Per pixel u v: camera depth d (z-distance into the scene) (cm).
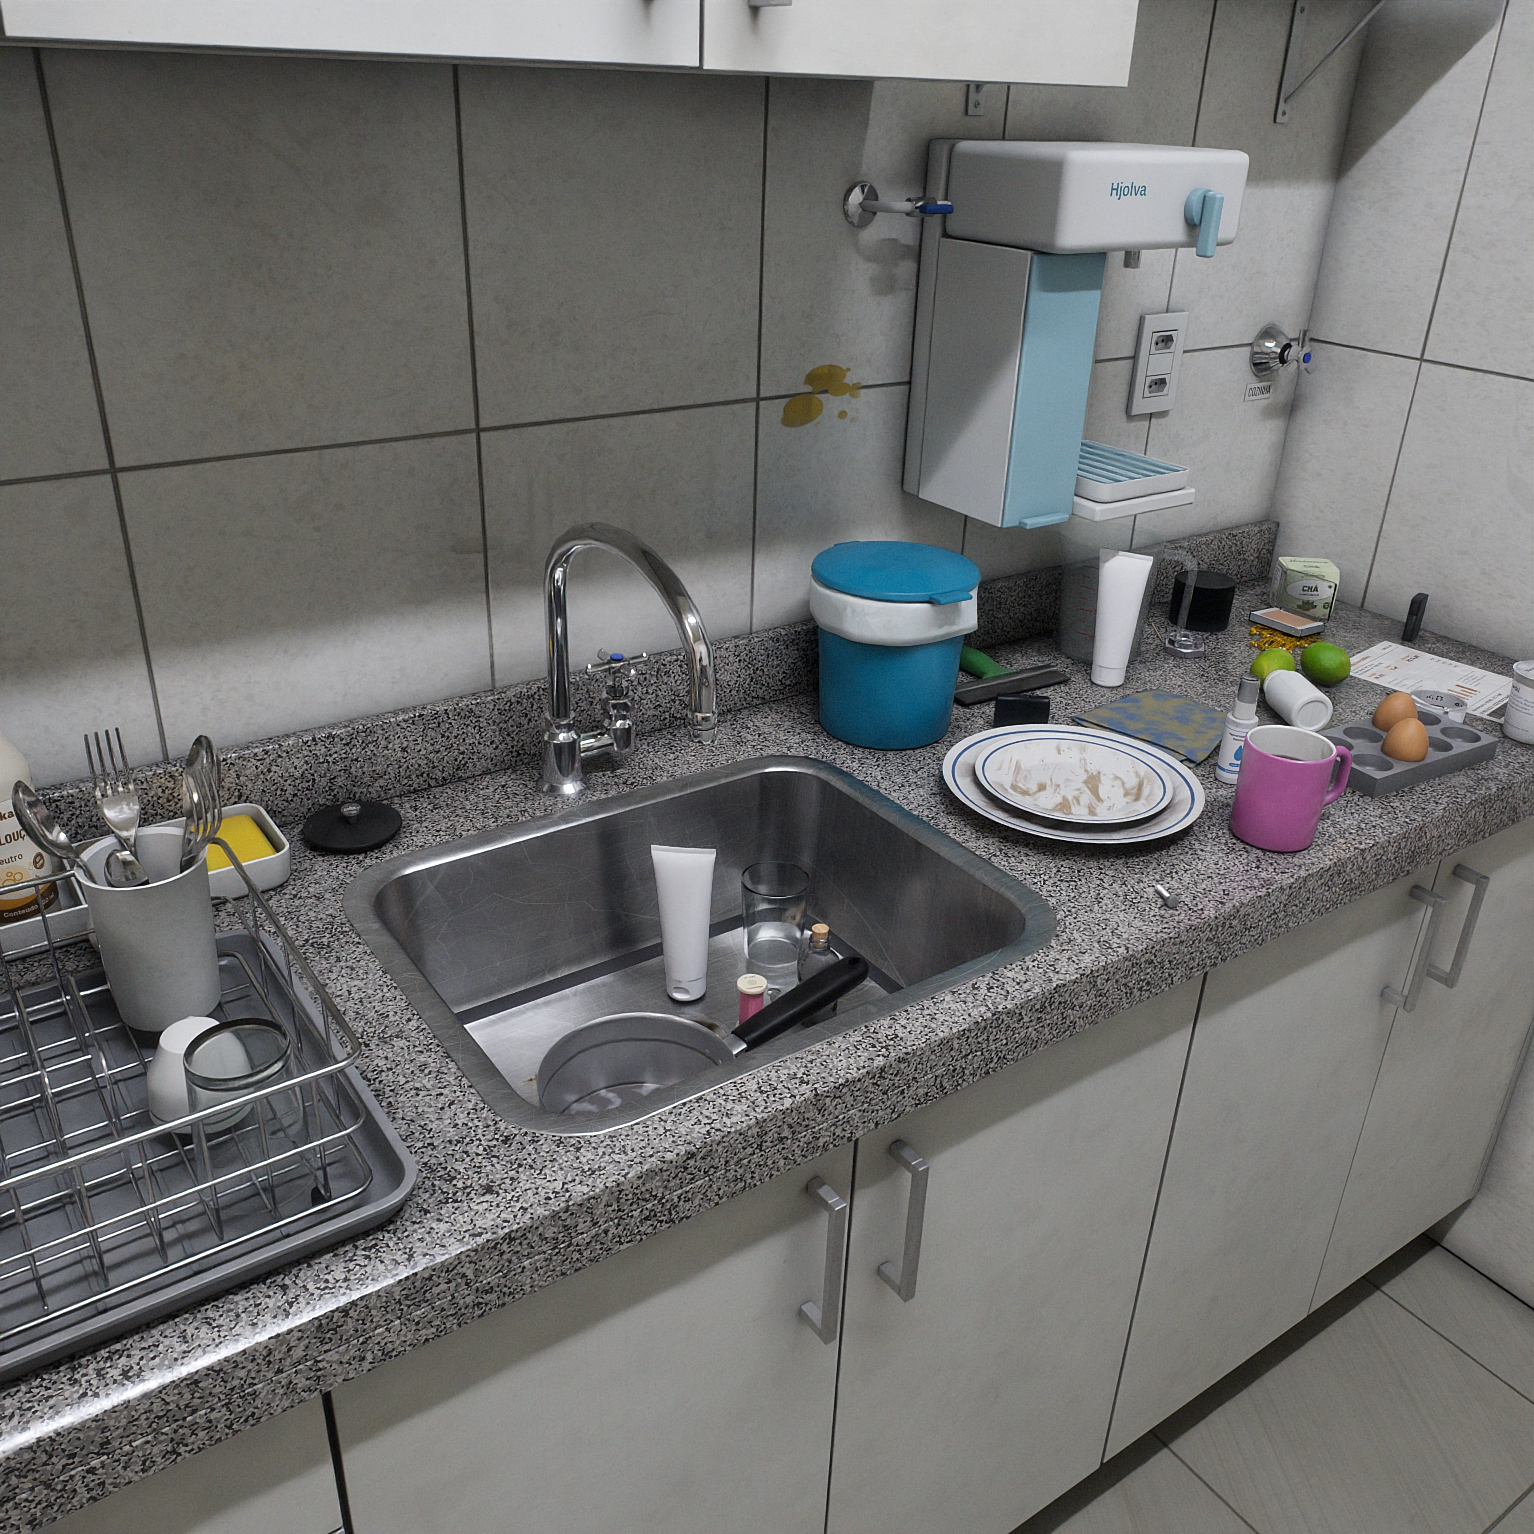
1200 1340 155.2
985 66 99.1
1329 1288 173.0
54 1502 69.6
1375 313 175.5
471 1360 87.0
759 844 139.8
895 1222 109.2
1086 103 147.1
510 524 127.0
